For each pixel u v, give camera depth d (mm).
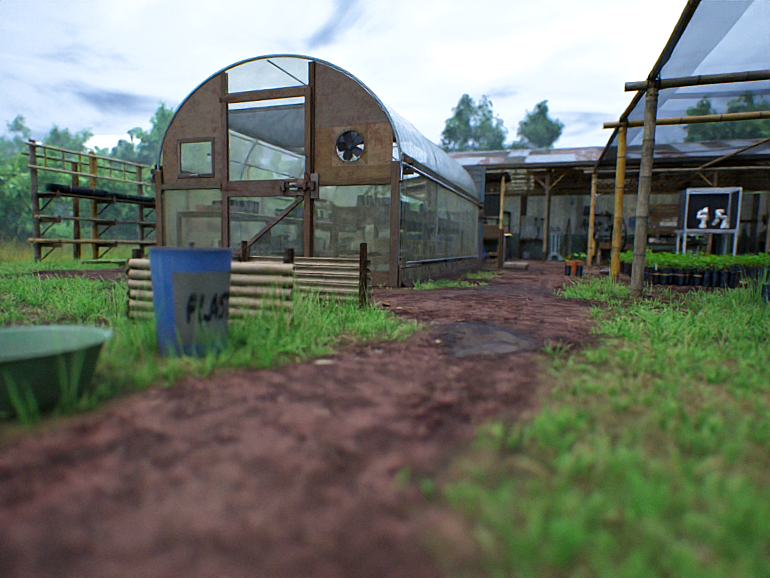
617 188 5813
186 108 5543
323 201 9876
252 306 2242
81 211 20107
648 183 4168
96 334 1435
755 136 6747
